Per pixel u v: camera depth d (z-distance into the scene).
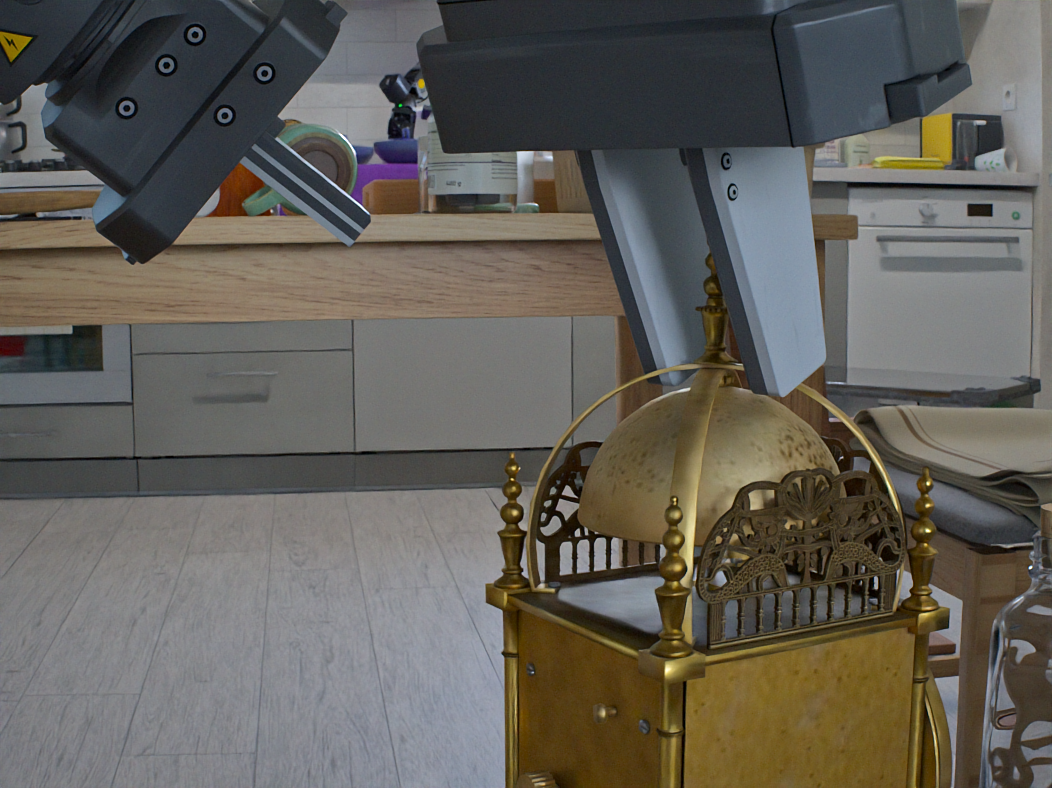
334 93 4.652
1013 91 4.472
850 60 0.264
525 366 4.225
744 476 0.313
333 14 0.559
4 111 4.316
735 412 0.323
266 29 0.542
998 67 4.583
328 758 2.103
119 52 0.523
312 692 2.411
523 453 4.318
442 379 4.199
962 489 1.575
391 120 4.261
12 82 0.514
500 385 4.222
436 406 4.205
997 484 1.529
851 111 0.267
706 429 0.311
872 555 0.320
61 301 1.420
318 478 4.245
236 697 2.379
